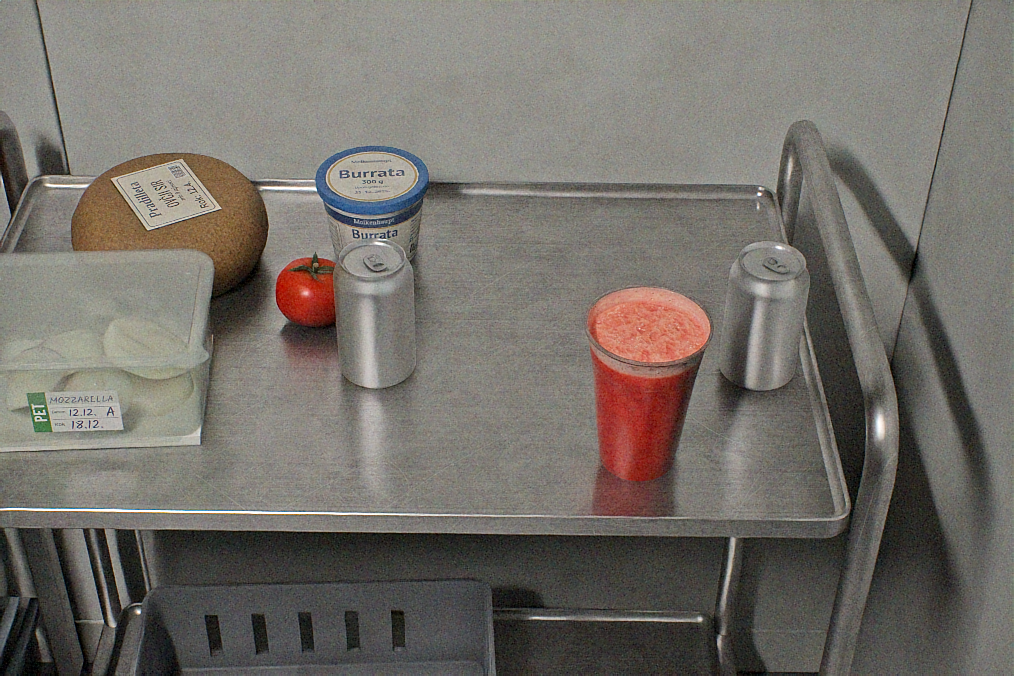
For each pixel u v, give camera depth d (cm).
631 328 117.6
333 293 134.0
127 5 150.7
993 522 141.8
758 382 129.0
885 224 166.5
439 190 154.0
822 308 173.7
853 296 122.9
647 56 153.9
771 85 155.8
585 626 193.2
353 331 125.9
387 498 120.1
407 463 123.3
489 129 159.3
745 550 198.6
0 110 147.1
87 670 212.1
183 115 158.5
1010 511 137.1
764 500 120.5
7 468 122.3
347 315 125.2
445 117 158.4
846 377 180.1
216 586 177.8
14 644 210.4
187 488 120.7
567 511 119.3
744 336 126.7
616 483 121.8
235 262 137.4
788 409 129.0
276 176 163.1
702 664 188.7
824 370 179.5
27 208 150.8
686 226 150.1
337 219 140.0
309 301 133.4
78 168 162.6
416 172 141.7
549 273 143.7
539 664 188.4
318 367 132.5
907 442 172.0
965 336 151.1
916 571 167.6
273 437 125.5
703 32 152.2
